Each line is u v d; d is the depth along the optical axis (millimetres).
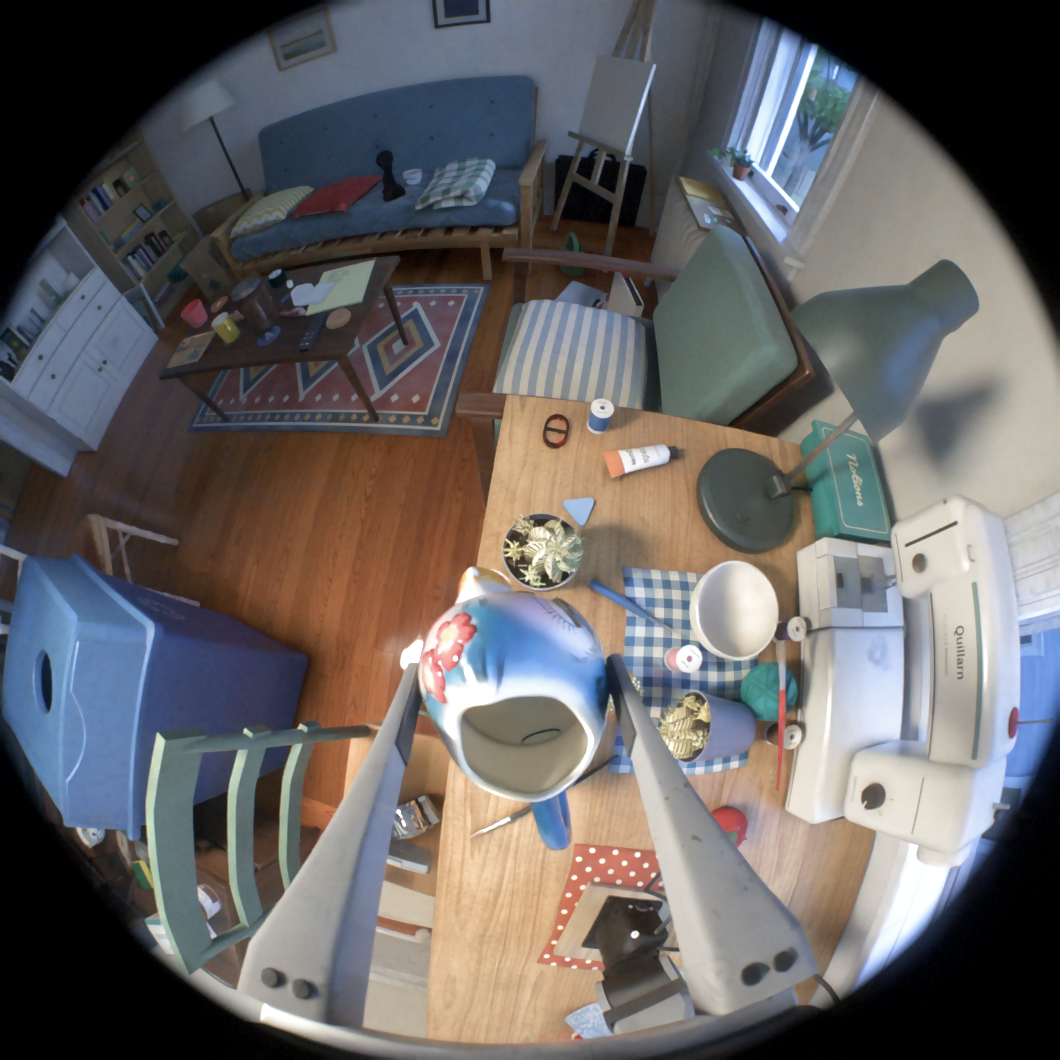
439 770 636
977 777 128
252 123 1094
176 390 1561
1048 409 151
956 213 199
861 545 403
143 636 451
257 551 1243
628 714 99
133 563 1214
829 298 178
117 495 1339
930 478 400
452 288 1696
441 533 1268
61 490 1370
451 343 1553
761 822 353
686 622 448
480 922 316
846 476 454
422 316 1623
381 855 65
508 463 521
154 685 472
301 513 1293
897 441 479
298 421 1429
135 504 1318
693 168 1385
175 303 1905
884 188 335
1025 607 199
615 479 514
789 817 351
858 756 294
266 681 875
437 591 1204
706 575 413
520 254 948
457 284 1707
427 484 1329
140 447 1437
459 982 272
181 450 1412
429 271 1766
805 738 363
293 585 1203
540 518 425
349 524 1279
